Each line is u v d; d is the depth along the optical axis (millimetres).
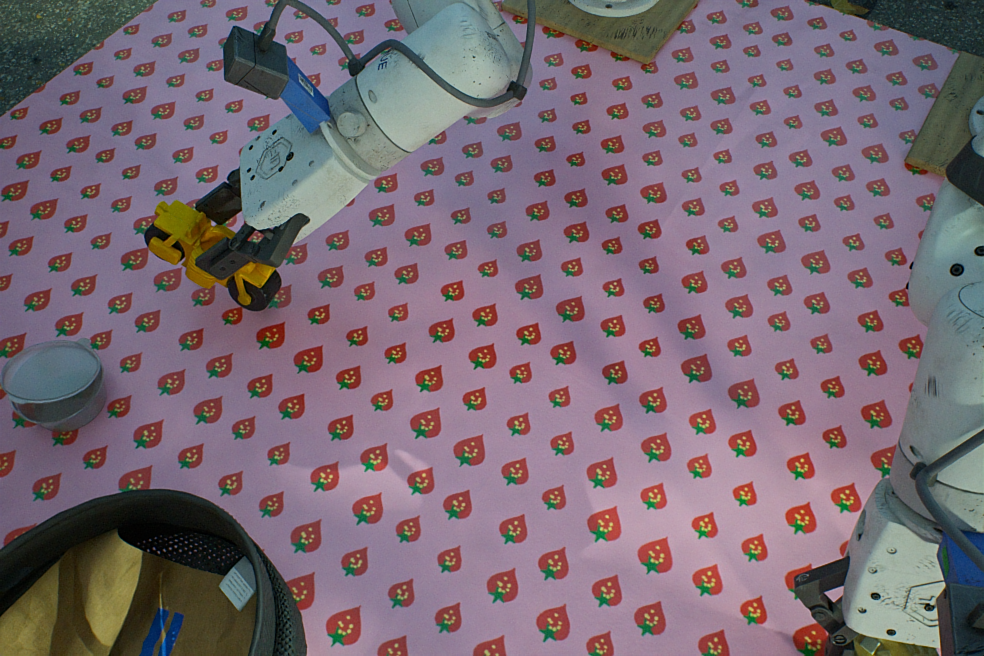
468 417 795
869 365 821
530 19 694
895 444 775
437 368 825
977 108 983
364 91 698
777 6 1122
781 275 881
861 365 821
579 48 1080
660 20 1092
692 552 723
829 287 872
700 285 875
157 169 974
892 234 909
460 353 834
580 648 681
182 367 829
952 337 492
